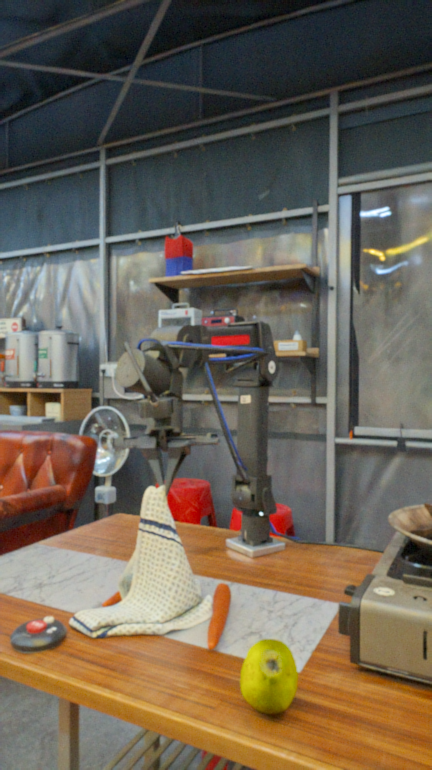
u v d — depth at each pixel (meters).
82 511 3.251
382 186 2.555
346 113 2.687
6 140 3.721
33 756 1.499
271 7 2.680
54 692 0.614
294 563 1.003
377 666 0.611
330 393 2.675
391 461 2.633
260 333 1.012
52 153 3.580
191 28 2.814
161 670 0.629
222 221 2.948
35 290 3.671
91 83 3.374
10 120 3.755
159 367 0.805
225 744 0.513
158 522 0.770
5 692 1.805
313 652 0.673
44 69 2.561
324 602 0.823
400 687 0.597
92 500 3.335
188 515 2.626
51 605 0.806
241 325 1.058
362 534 2.683
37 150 3.654
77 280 3.499
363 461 2.689
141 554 0.780
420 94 2.487
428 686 0.599
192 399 3.047
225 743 0.513
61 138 3.553
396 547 0.829
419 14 2.521
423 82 2.522
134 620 0.722
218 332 0.931
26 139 3.698
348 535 2.741
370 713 0.549
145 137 3.184
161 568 0.761
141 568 0.782
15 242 3.758
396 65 2.575
